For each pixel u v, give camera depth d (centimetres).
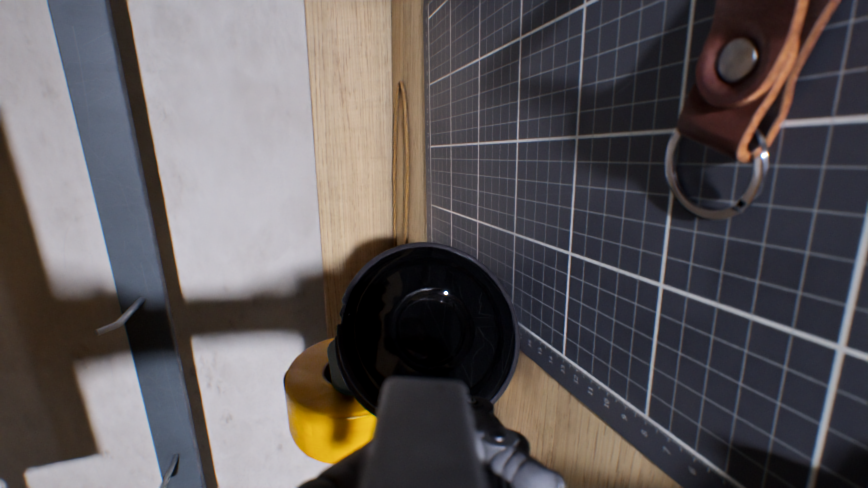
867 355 9.0
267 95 46.6
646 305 14.7
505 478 9.9
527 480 9.5
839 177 9.2
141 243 41.0
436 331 22.7
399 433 5.4
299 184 50.6
